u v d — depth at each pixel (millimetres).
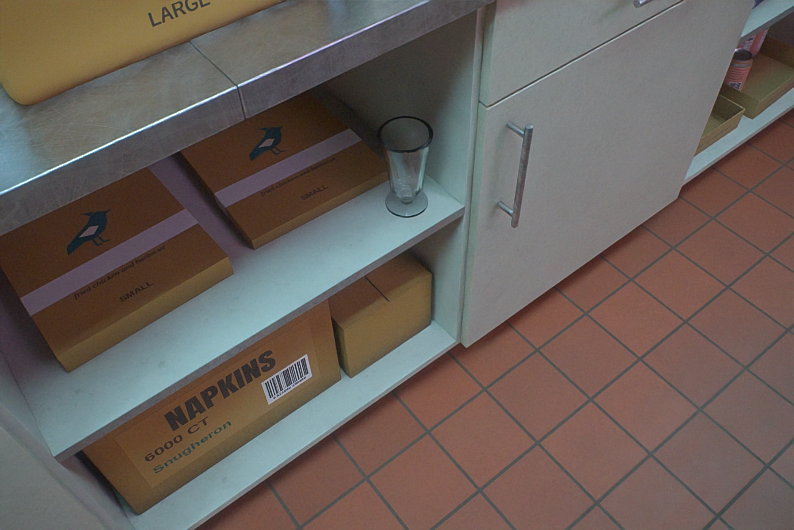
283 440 1267
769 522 1264
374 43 724
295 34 700
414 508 1300
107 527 1007
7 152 599
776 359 1478
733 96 1794
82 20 621
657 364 1479
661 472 1329
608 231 1493
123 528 1061
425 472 1343
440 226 1088
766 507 1282
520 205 1074
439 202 1103
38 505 857
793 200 1767
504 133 1005
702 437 1372
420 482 1331
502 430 1394
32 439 810
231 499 1206
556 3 895
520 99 977
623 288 1608
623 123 1225
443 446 1376
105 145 602
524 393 1445
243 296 997
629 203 1471
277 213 1067
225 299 994
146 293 954
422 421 1411
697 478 1320
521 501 1302
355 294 1266
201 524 1293
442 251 1240
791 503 1285
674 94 1283
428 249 1283
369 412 1428
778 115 1802
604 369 1475
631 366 1477
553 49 954
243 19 721
